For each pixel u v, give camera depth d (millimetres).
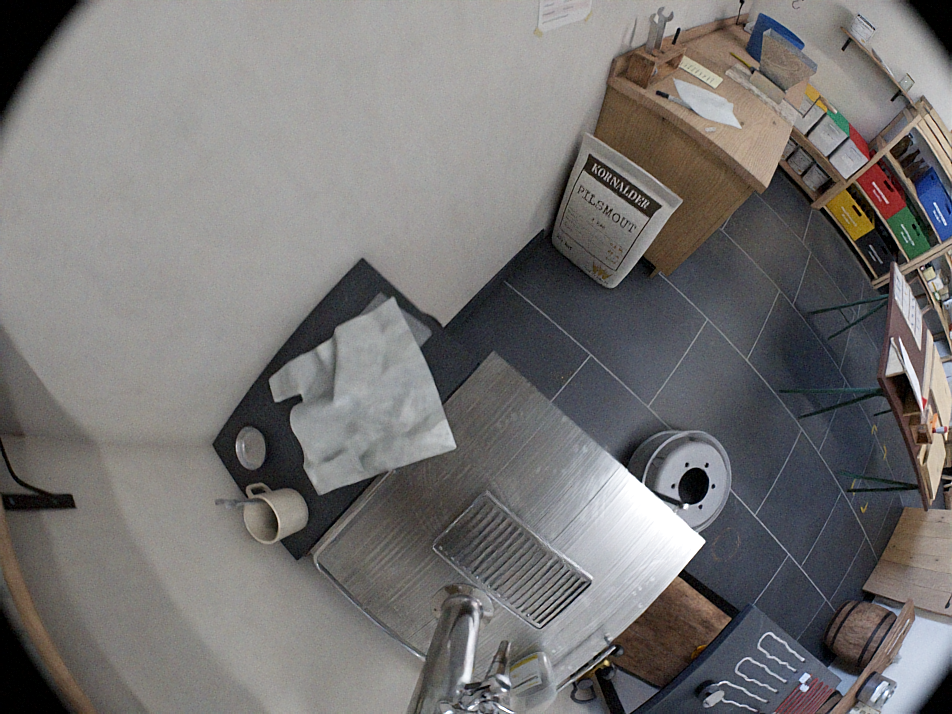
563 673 508
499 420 614
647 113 845
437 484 595
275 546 549
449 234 909
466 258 1118
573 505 582
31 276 96
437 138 573
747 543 1314
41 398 152
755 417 1439
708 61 846
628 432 1454
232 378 566
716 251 1613
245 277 448
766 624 555
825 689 409
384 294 659
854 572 1161
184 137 210
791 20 759
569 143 1021
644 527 568
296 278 557
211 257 364
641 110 851
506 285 1594
